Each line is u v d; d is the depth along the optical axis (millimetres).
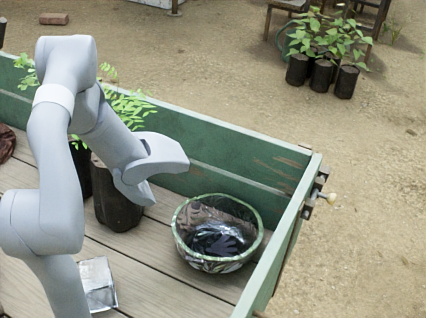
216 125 936
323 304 1559
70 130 578
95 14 3714
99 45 3194
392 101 2836
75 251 397
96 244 974
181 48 3239
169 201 1102
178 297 880
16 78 1164
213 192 1059
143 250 971
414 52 3586
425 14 4557
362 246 1797
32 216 378
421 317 1530
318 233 1839
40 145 391
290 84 2879
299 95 2789
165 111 981
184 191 1106
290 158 896
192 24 3646
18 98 1214
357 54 2583
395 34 3906
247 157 947
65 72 476
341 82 2720
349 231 1860
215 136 955
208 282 916
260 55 3241
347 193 2059
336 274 1674
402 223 1923
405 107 2790
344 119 2592
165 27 3551
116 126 617
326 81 2772
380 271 1696
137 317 836
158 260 952
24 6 3816
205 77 2873
